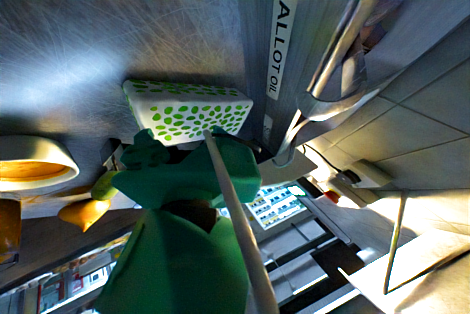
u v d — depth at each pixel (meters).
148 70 0.128
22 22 0.079
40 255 0.632
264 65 0.139
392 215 0.404
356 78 0.074
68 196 0.250
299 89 0.122
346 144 0.364
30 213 0.245
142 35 0.106
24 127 0.125
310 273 3.651
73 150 0.169
